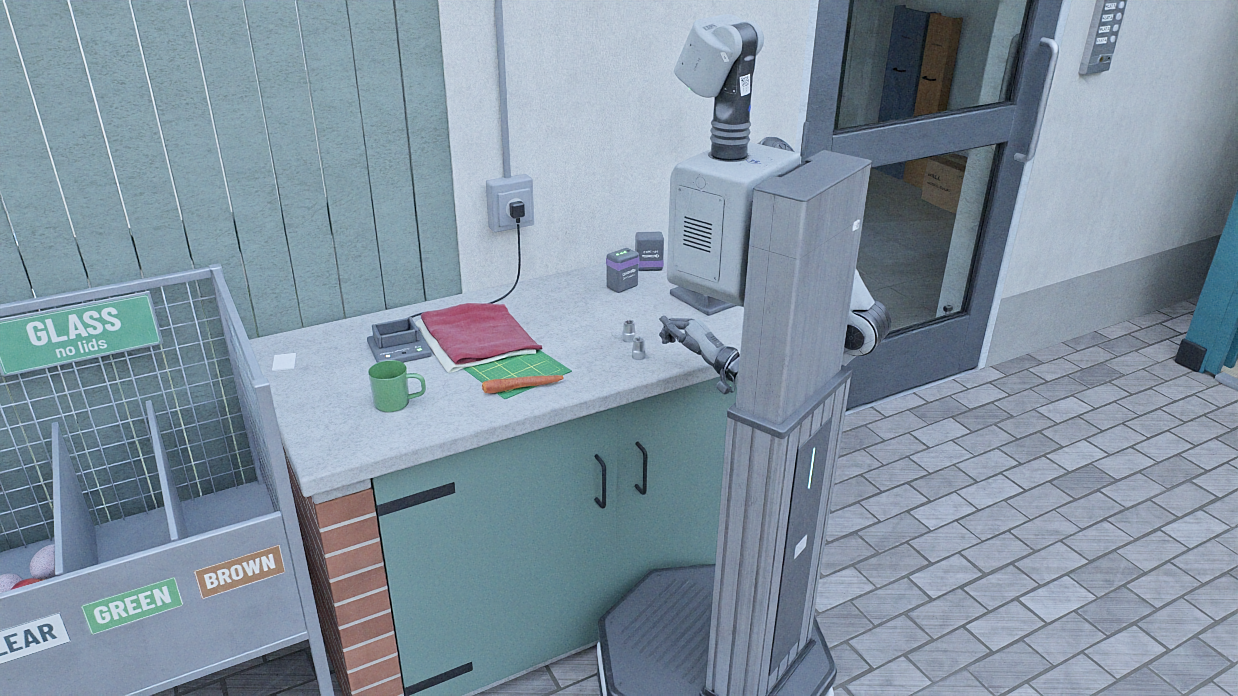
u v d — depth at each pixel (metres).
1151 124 3.442
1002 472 3.033
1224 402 3.412
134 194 1.881
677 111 2.413
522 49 2.136
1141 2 3.112
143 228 1.917
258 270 2.072
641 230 2.525
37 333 1.868
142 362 2.041
